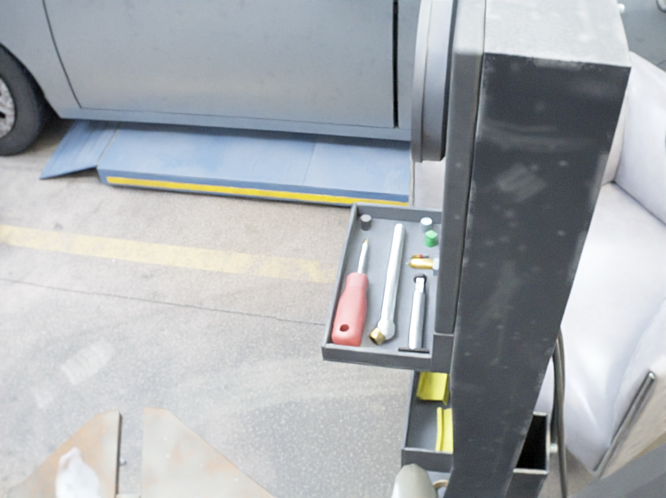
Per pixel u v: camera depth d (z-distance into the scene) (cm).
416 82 41.3
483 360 55.5
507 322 51.6
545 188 41.9
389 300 60.6
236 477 90.1
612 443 129.0
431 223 67.2
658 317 128.2
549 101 37.4
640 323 146.2
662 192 161.3
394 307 60.6
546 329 51.7
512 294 49.2
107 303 206.4
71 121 267.9
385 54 199.2
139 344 196.7
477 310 51.0
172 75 213.4
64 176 245.4
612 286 150.8
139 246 222.7
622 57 35.7
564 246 45.2
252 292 211.0
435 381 78.9
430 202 155.0
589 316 146.2
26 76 223.4
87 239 224.3
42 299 206.3
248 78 211.5
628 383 120.5
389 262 63.8
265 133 245.0
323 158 236.2
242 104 220.5
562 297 48.9
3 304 204.1
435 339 54.1
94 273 214.4
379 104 214.2
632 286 151.2
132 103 225.2
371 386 189.6
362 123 222.2
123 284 211.7
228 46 202.6
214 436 177.6
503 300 49.8
